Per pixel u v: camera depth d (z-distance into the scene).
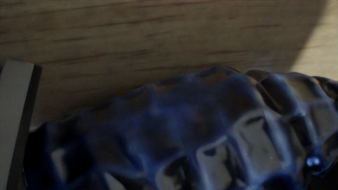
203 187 0.074
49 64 0.095
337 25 0.108
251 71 0.096
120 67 0.100
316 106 0.084
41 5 0.085
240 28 0.101
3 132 0.067
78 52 0.095
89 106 0.106
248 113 0.079
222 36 0.101
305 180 0.084
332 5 0.103
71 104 0.104
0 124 0.068
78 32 0.091
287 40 0.107
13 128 0.068
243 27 0.101
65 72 0.097
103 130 0.085
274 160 0.078
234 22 0.100
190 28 0.098
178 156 0.076
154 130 0.081
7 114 0.070
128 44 0.097
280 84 0.087
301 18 0.104
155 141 0.080
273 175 0.077
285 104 0.084
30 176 0.082
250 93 0.082
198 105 0.082
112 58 0.098
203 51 0.103
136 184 0.077
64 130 0.088
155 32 0.096
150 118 0.083
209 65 0.106
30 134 0.090
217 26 0.099
